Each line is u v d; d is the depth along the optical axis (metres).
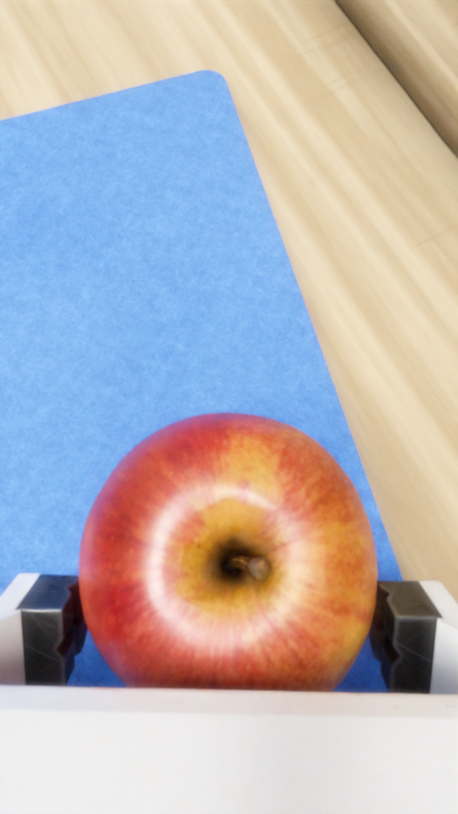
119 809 0.054
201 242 0.187
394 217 0.192
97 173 0.196
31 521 0.163
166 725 0.065
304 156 0.200
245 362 0.175
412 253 0.188
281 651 0.092
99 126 0.202
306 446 0.109
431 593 0.112
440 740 0.063
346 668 0.100
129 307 0.181
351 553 0.099
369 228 0.191
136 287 0.183
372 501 0.162
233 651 0.091
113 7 0.222
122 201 0.193
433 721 0.066
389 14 0.194
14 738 0.062
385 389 0.175
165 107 0.203
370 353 0.179
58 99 0.210
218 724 0.065
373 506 0.162
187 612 0.094
